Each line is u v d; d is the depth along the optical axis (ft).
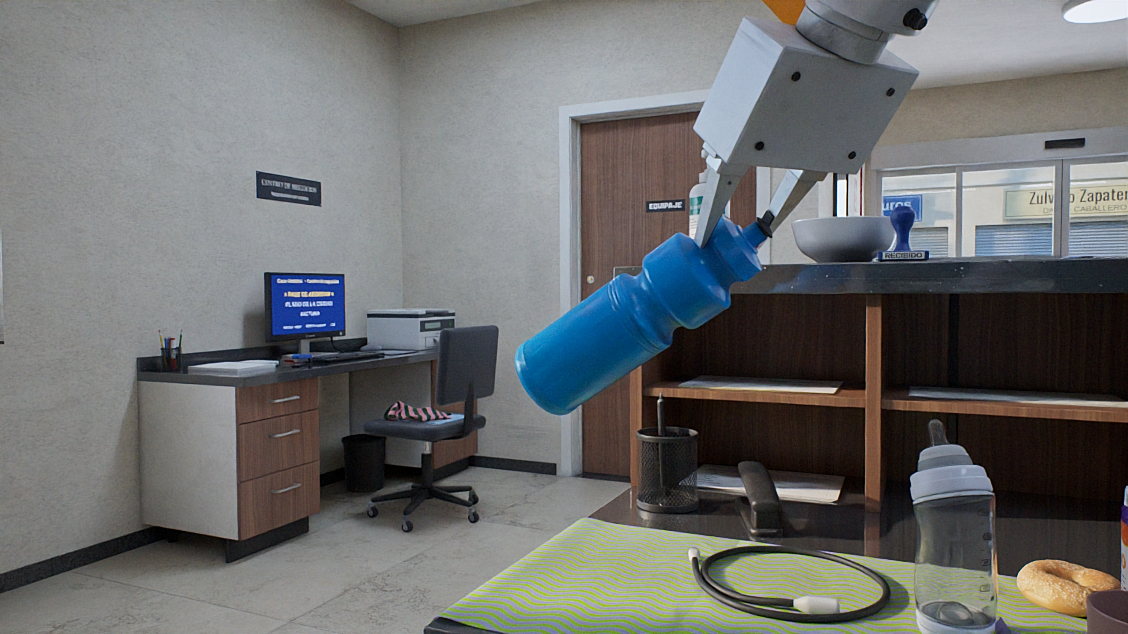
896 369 3.775
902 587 2.422
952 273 3.042
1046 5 15.047
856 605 2.285
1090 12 15.007
